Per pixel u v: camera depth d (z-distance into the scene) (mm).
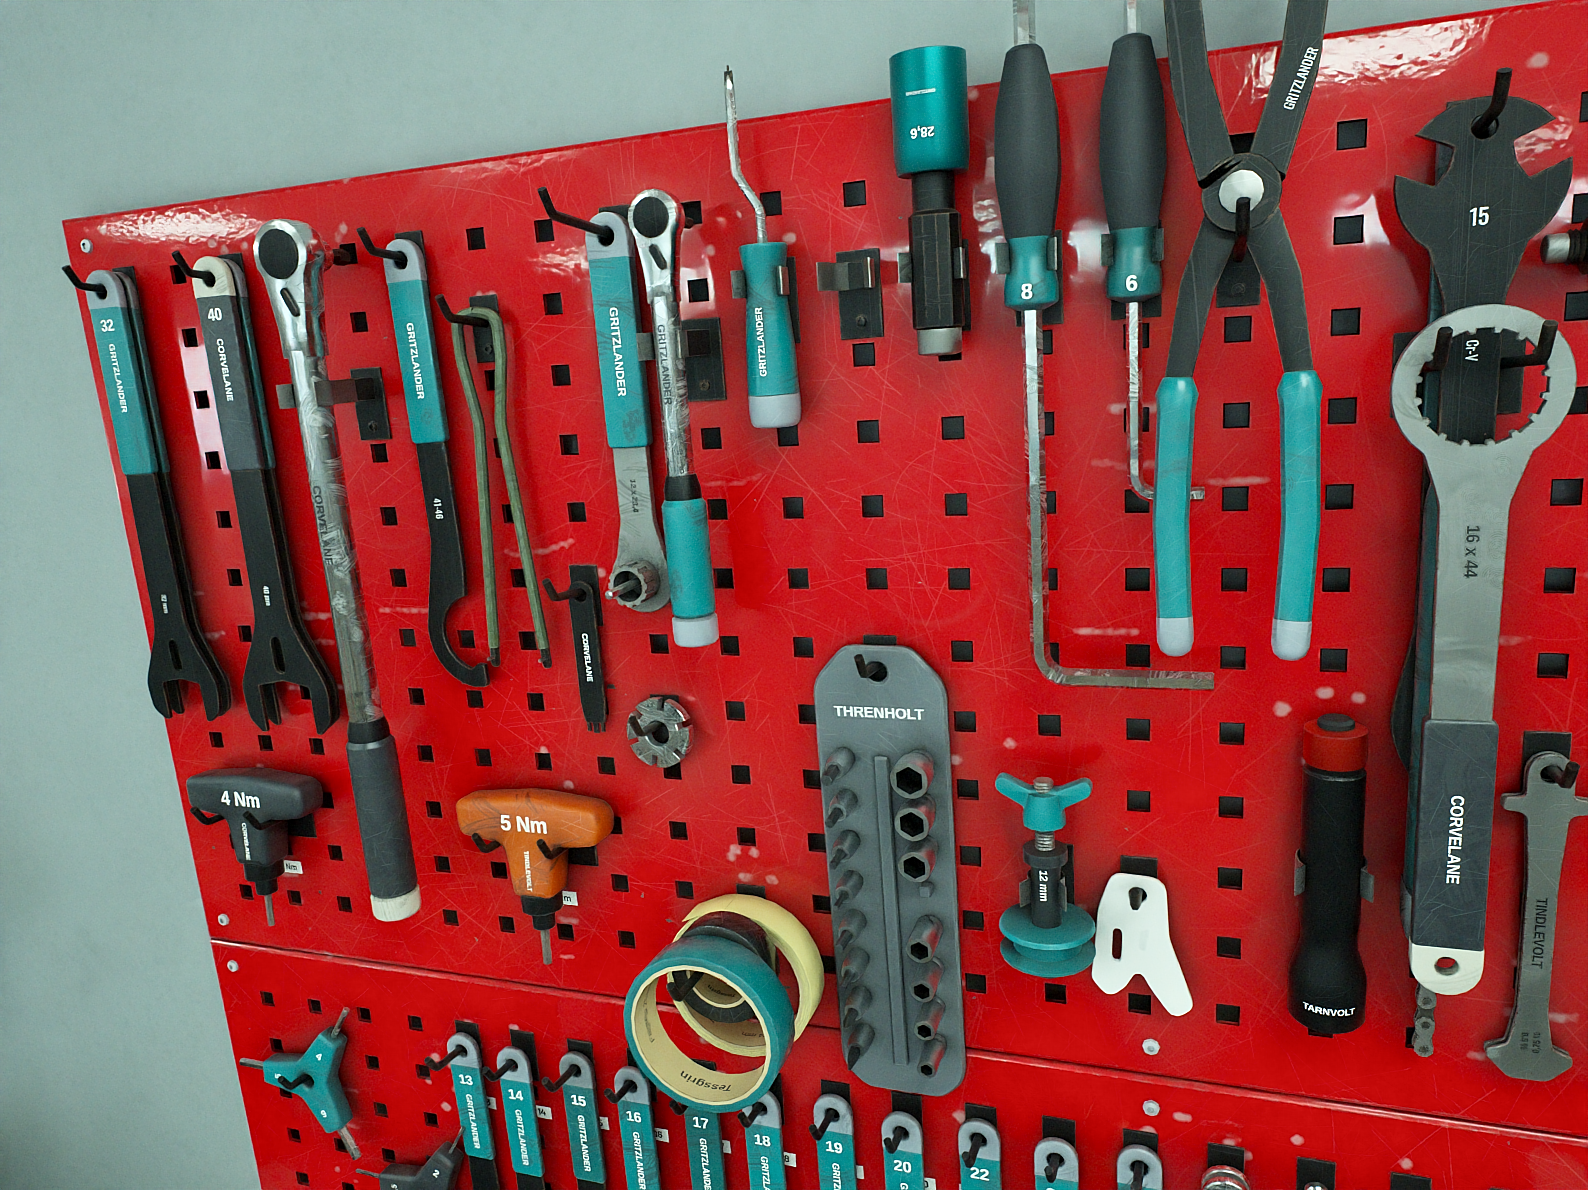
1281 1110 589
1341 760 507
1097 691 570
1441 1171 569
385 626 713
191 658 750
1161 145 482
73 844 891
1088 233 522
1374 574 515
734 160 551
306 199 659
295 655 719
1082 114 511
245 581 743
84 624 829
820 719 614
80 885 900
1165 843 577
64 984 937
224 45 674
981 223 536
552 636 673
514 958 742
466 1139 782
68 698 854
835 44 557
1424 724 474
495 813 683
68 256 752
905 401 568
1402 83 468
